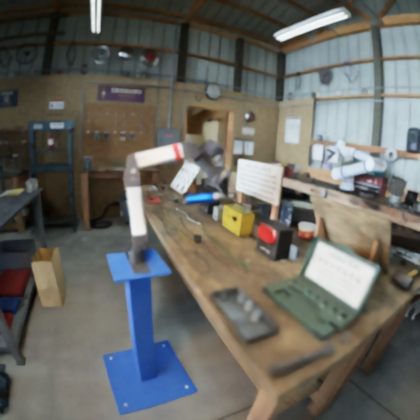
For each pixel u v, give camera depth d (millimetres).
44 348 1216
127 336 1506
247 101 4487
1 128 2851
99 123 3513
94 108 3415
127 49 3353
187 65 3964
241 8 3396
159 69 3798
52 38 2816
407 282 728
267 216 1639
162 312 1818
